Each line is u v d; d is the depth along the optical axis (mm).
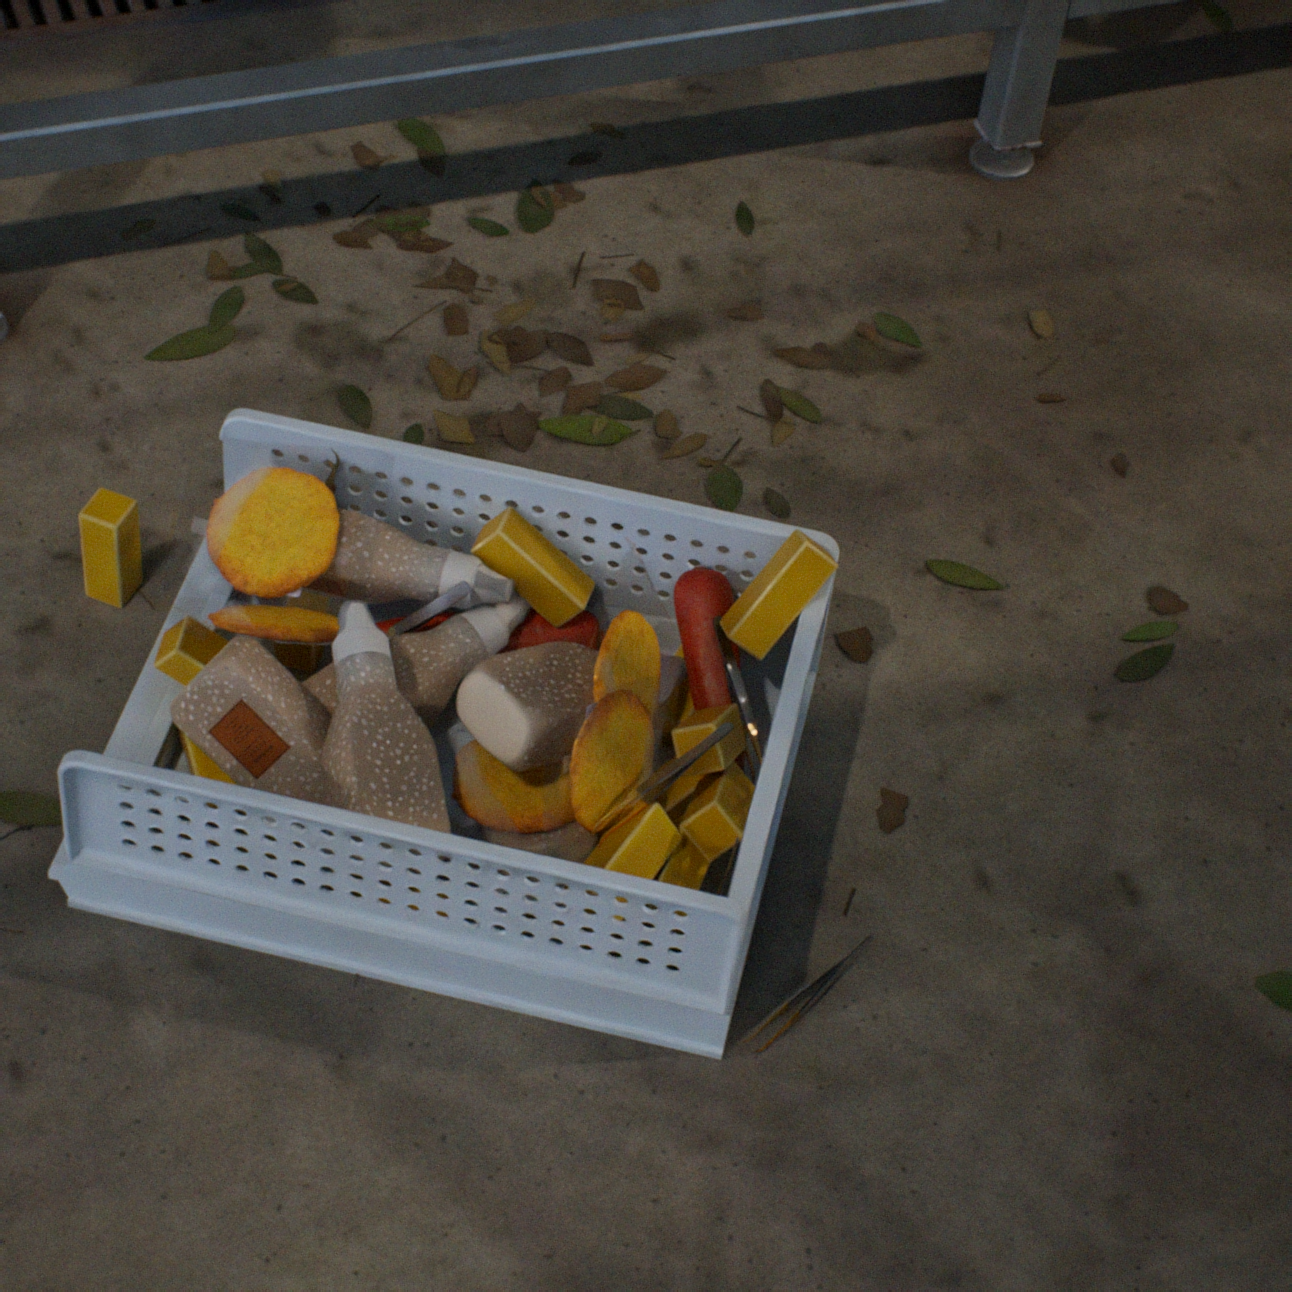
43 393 2118
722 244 2288
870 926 1842
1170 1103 1767
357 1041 1755
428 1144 1709
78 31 2417
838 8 2190
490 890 1719
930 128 2410
